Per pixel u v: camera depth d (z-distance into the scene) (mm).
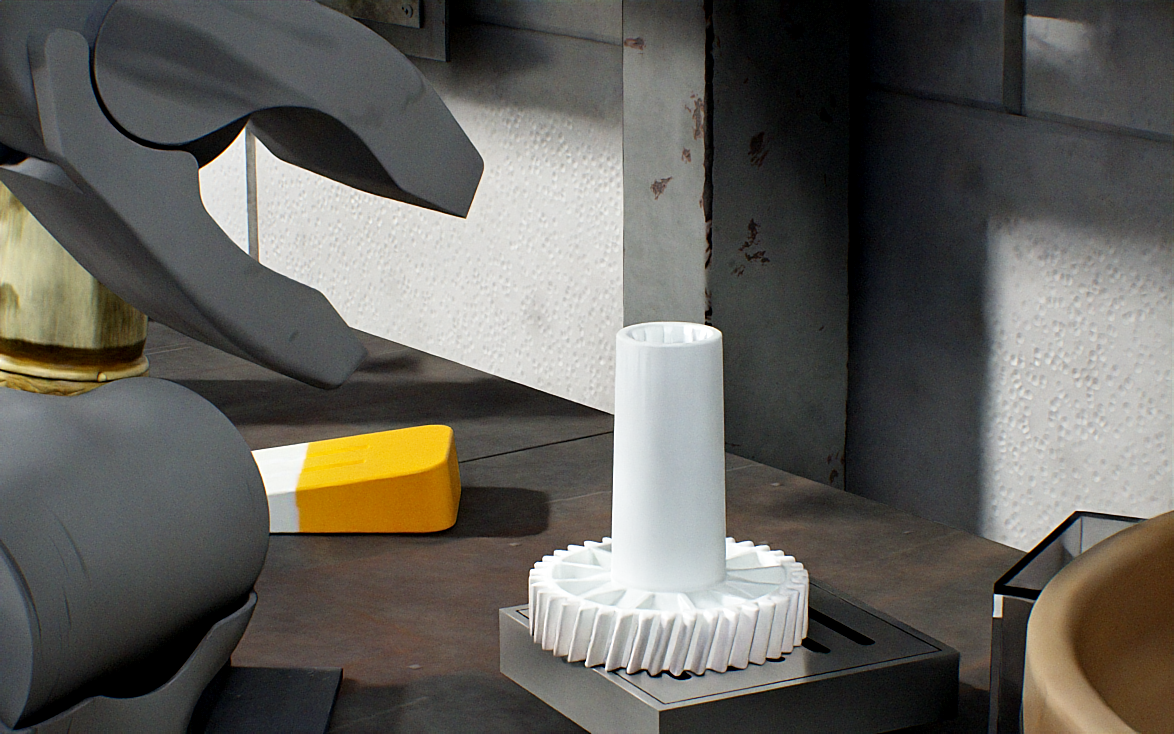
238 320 726
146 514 671
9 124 727
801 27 1215
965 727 896
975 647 968
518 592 1028
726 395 1230
